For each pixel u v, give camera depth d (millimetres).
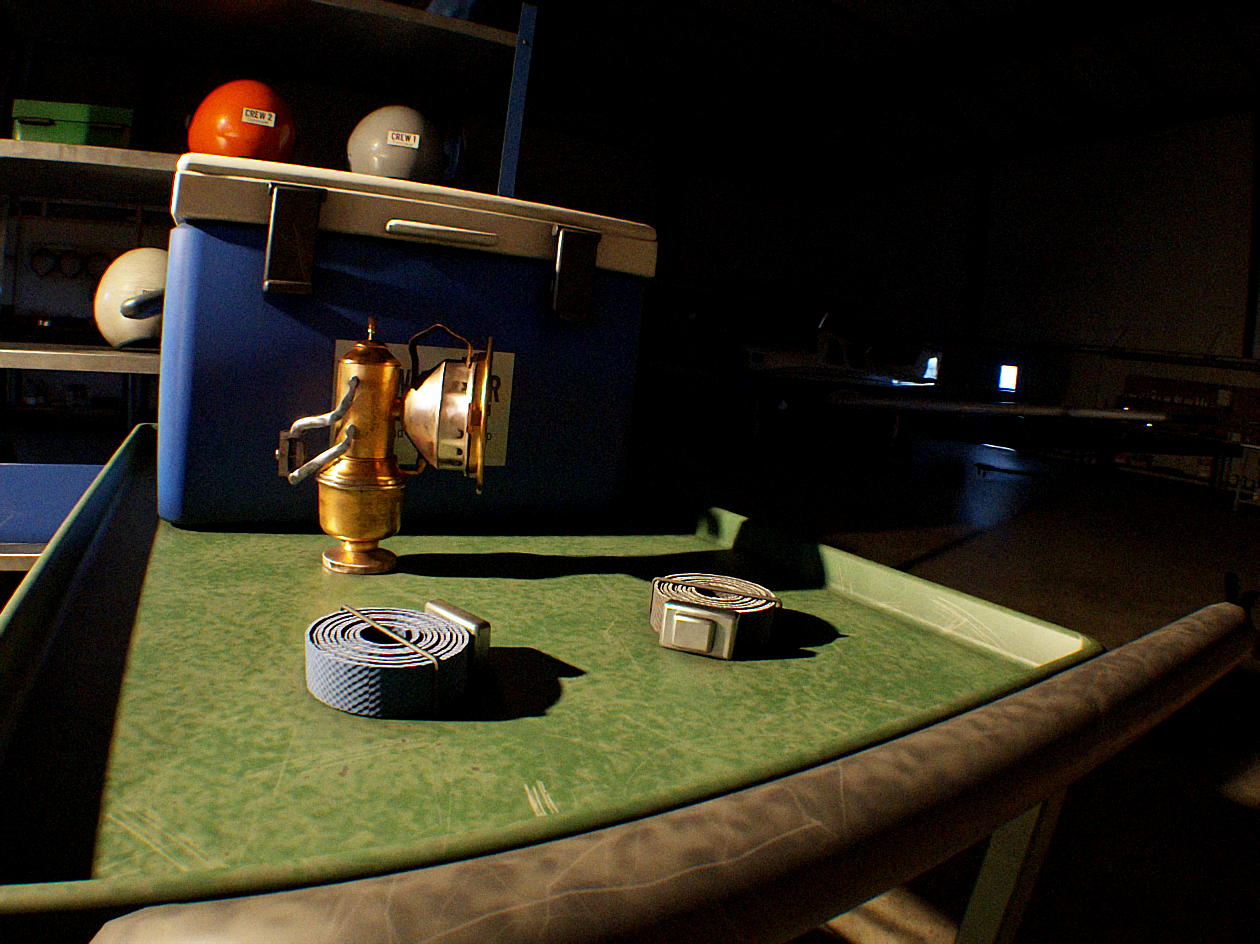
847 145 16742
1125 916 1168
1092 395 13685
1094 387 13646
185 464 552
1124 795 1634
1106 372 13413
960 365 16539
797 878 104
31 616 302
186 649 351
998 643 467
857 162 17447
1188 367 11930
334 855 176
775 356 8938
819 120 13702
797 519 5153
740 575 625
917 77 11699
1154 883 1262
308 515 612
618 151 17921
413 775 276
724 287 18964
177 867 195
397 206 610
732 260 20248
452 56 1610
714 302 15943
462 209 640
